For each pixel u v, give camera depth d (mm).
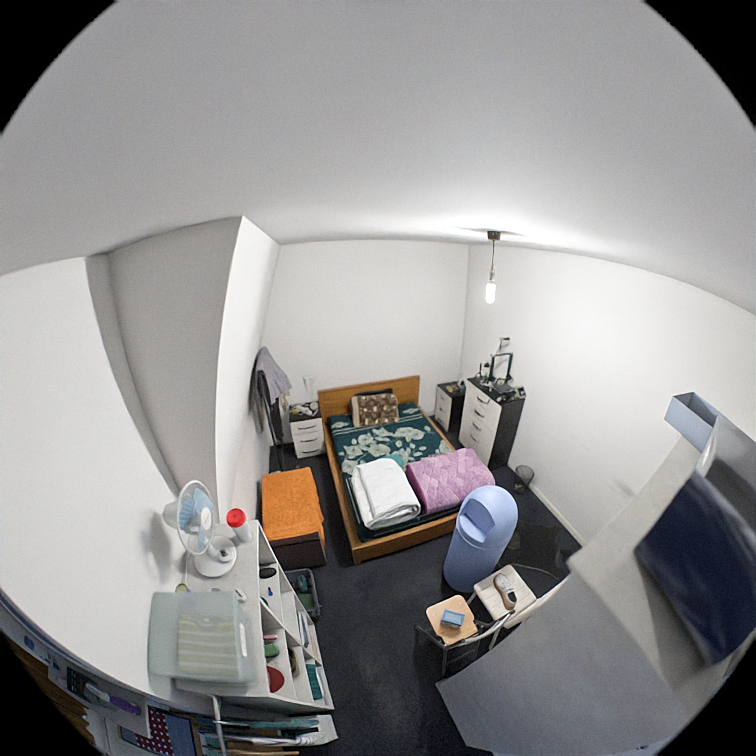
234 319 1060
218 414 1004
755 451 216
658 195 198
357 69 126
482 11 51
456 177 436
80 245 329
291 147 277
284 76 122
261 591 1093
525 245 2186
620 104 81
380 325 3722
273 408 2897
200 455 982
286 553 2059
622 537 413
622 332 1701
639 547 326
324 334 3530
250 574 867
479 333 3792
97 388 546
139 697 252
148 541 652
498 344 3421
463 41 84
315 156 325
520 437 3197
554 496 2637
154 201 323
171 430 898
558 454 2581
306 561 2179
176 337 785
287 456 3713
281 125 209
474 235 1853
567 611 393
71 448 389
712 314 836
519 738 376
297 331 3401
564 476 2494
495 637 1418
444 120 213
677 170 110
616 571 347
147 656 349
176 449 934
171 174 246
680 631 140
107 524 465
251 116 174
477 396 3321
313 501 2389
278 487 2525
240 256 869
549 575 1970
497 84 127
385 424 3723
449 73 126
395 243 3323
